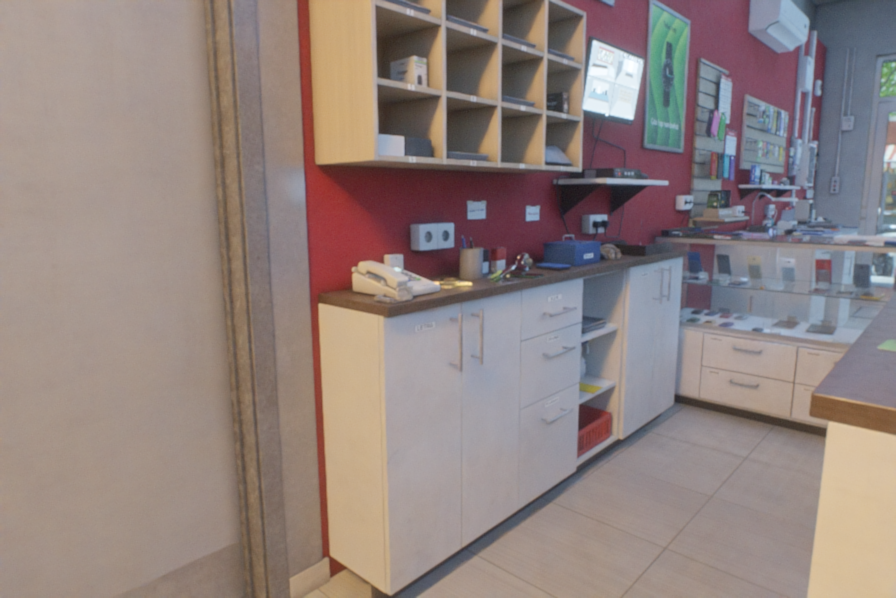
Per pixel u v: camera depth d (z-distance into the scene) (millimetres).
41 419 1251
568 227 2591
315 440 1675
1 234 1163
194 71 1411
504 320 1836
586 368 2659
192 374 1492
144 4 1311
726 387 3036
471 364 1736
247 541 1629
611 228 2896
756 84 4401
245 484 1605
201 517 1552
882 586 621
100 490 1356
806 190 6058
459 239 2055
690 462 2548
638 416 2709
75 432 1303
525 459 2018
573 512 2153
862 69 5900
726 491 2292
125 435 1385
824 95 6155
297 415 1619
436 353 1615
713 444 2729
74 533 1323
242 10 1369
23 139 1173
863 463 620
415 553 1642
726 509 2159
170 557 1499
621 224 2877
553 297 2034
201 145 1444
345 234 1683
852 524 634
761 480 2377
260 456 1542
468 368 1728
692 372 3150
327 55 1484
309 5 1509
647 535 1999
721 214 3581
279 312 1541
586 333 2357
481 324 1684
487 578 1781
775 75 4757
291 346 1580
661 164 3259
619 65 2525
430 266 1961
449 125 1881
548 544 1954
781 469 2471
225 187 1467
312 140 1566
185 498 1513
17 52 1148
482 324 1684
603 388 2476
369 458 1566
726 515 2119
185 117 1408
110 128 1289
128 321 1362
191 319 1474
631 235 3072
